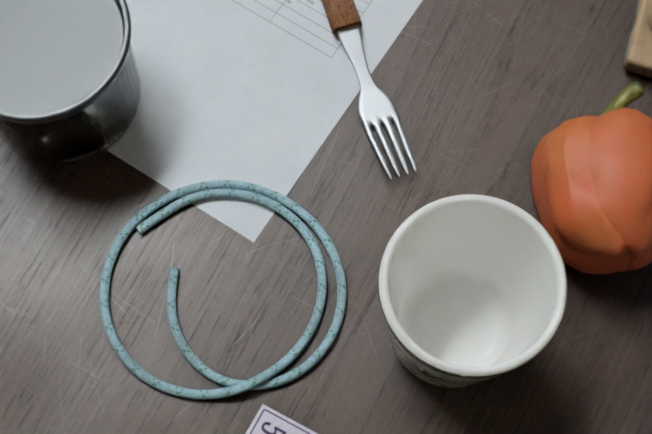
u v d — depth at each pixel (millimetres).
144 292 656
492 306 650
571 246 621
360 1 714
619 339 652
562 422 637
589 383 644
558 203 613
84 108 611
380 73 700
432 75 700
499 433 635
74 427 632
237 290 658
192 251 664
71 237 665
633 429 637
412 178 680
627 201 601
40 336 647
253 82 696
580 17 714
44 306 653
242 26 708
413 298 650
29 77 617
